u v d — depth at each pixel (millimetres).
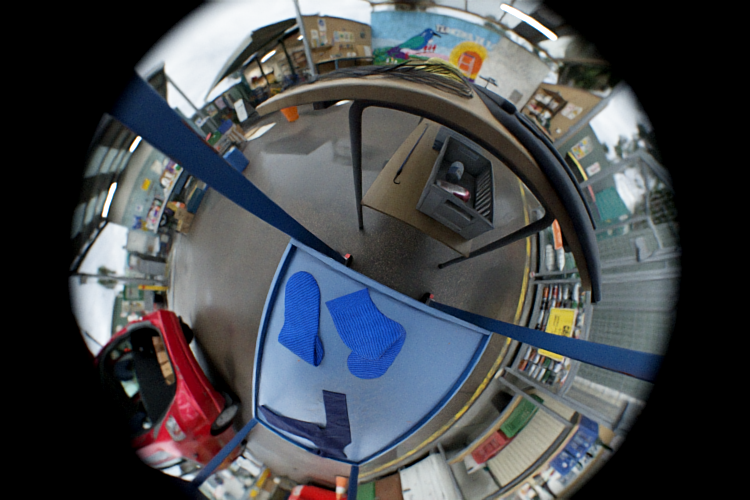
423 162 489
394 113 1048
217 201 858
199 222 821
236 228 783
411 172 476
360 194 423
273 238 765
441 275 736
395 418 178
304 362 206
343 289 233
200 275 698
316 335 208
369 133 941
